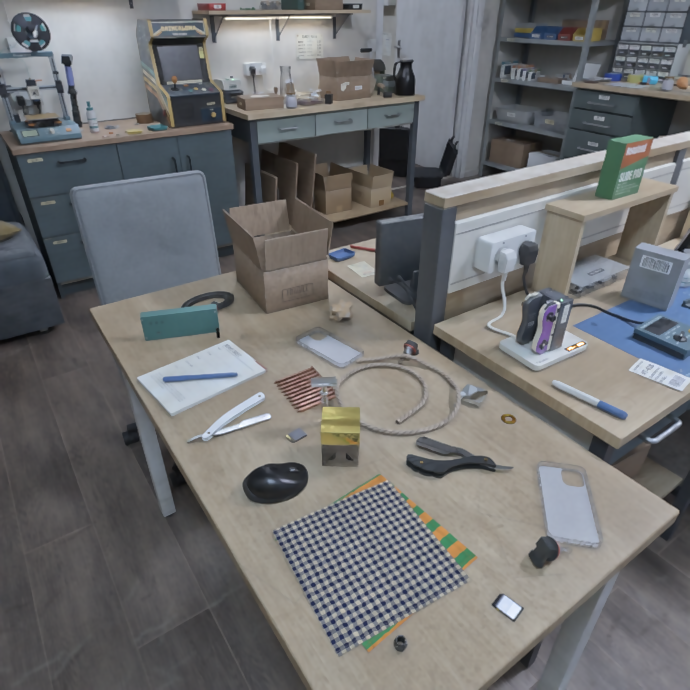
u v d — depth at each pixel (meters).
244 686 1.268
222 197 3.180
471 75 4.488
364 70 3.328
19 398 2.192
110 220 1.703
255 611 1.425
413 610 0.656
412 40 4.935
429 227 1.081
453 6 4.378
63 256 2.820
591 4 4.123
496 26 4.420
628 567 1.537
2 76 2.580
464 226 1.088
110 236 1.722
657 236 1.378
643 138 1.186
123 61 3.016
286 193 3.473
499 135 5.017
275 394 1.022
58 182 2.652
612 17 4.028
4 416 2.096
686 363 1.040
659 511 0.787
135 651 1.336
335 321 1.257
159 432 0.949
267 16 3.236
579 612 0.936
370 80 3.486
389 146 4.836
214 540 1.613
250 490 0.797
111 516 1.688
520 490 0.821
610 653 1.333
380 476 0.843
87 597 1.458
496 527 0.763
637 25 3.759
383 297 1.338
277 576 0.697
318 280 1.312
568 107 4.532
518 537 0.748
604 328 1.152
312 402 0.997
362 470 0.856
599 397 0.951
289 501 0.802
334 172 3.833
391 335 1.204
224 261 3.358
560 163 1.239
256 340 1.186
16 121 2.701
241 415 0.970
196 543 1.604
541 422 0.954
